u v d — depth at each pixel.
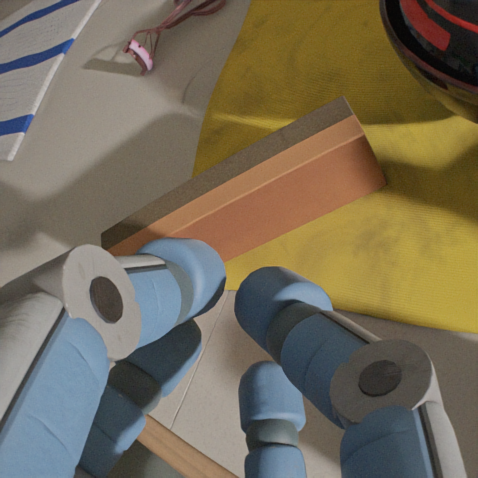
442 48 0.136
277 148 0.184
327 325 0.094
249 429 0.137
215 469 0.200
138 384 0.118
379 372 0.074
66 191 0.355
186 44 0.340
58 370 0.051
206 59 0.317
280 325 0.105
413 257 0.186
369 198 0.208
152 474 1.222
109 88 0.380
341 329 0.091
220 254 0.229
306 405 0.190
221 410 0.211
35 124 0.446
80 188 0.345
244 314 0.120
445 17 0.130
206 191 0.196
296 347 0.094
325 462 0.175
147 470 1.236
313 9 0.275
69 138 0.387
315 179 0.186
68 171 0.365
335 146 0.169
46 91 0.465
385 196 0.204
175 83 0.326
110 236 0.222
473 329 0.161
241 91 0.281
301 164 0.174
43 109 0.449
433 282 0.178
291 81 0.262
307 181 0.186
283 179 0.180
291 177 0.180
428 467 0.053
